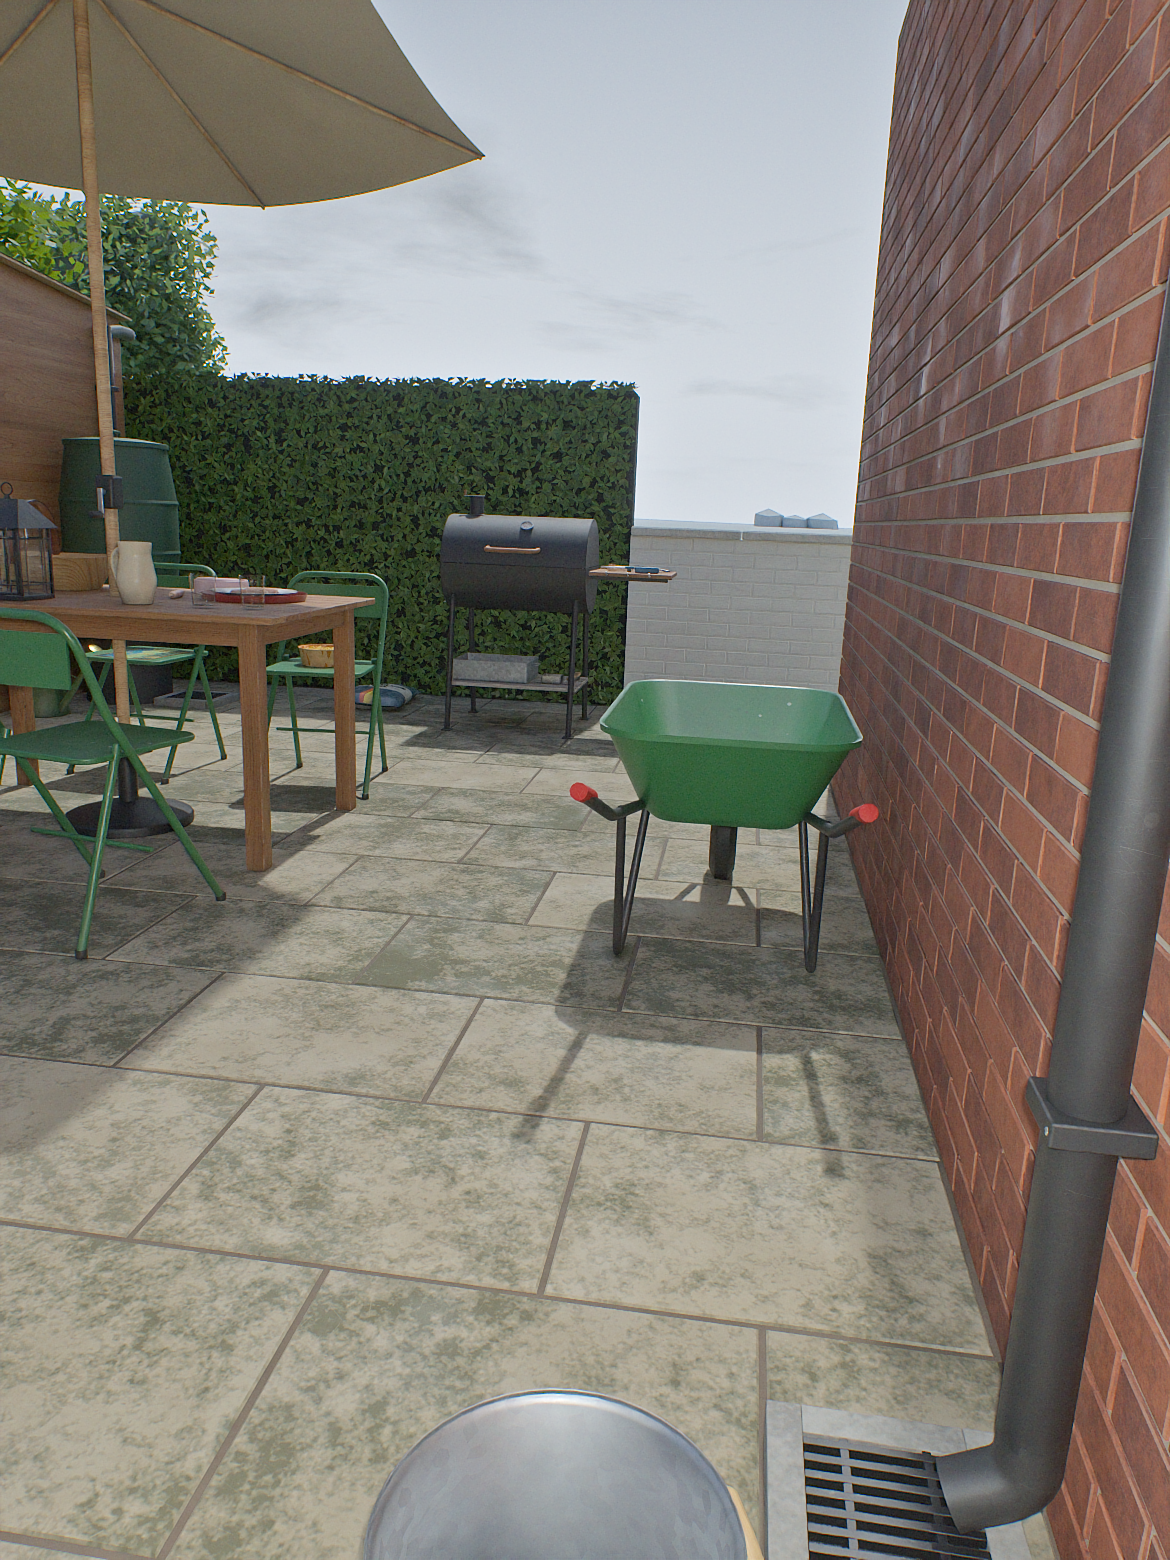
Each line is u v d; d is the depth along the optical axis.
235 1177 1.710
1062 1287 1.002
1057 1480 1.057
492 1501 0.961
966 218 2.246
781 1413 1.245
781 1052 2.188
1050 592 1.415
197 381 6.144
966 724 1.881
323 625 3.492
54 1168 1.715
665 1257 1.564
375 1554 0.820
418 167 3.647
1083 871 0.942
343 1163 1.758
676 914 2.935
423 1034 2.203
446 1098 1.966
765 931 2.837
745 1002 2.410
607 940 2.735
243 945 2.613
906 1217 1.676
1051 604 1.406
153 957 2.523
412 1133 1.851
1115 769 0.903
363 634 6.299
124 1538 1.107
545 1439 0.969
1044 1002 1.313
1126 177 1.244
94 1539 1.105
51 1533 1.110
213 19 3.016
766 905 3.034
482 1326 1.416
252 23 2.915
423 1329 1.407
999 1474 1.072
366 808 3.859
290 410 6.073
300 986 2.401
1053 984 1.282
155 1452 1.209
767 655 5.985
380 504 6.136
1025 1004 1.395
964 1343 1.420
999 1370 1.376
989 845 1.650
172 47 3.282
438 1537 0.927
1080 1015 0.952
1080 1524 1.068
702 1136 1.876
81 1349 1.352
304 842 3.440
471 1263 1.534
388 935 2.711
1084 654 1.264
